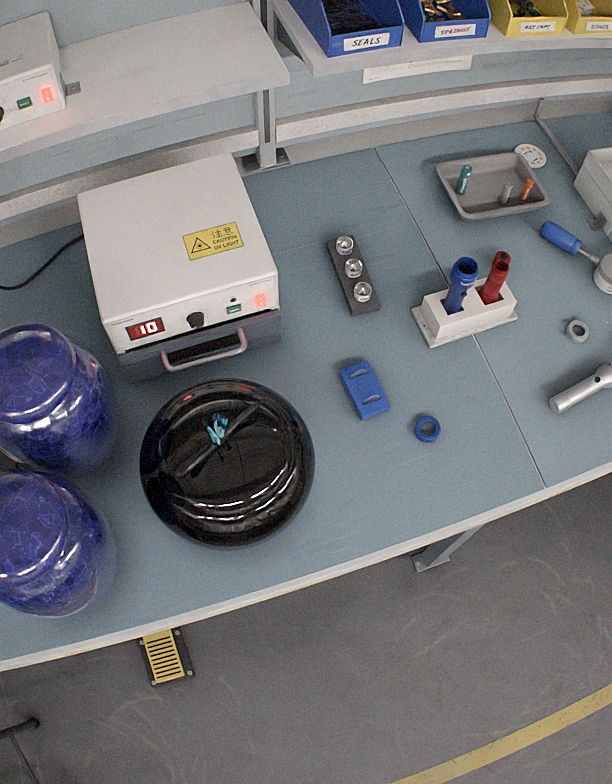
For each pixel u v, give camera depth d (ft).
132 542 2.907
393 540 2.936
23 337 2.374
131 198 2.983
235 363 3.281
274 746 4.789
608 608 5.249
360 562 2.904
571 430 3.166
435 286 3.490
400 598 5.300
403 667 5.067
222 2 2.753
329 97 3.547
